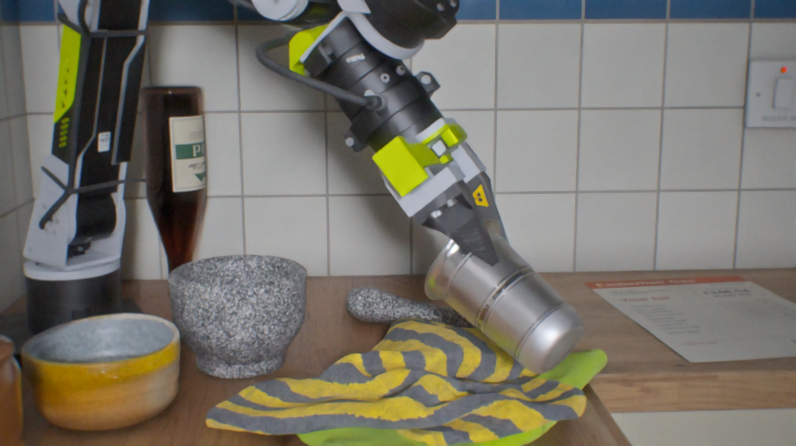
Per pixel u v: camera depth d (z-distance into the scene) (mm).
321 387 744
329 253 1215
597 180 1215
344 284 1184
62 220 901
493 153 1201
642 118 1202
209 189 1191
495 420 706
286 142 1184
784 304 1085
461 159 708
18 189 1126
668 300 1105
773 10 1182
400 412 702
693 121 1206
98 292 938
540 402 749
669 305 1085
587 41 1179
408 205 615
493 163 1203
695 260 1243
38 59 1148
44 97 1158
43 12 1136
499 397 705
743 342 953
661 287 1159
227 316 827
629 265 1240
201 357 864
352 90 660
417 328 837
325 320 1036
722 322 1017
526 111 1192
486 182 715
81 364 715
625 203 1223
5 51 1090
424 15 618
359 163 1194
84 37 821
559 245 1229
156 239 1200
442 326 859
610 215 1225
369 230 1212
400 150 589
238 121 1176
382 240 1215
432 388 730
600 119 1199
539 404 714
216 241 1204
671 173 1218
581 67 1185
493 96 1186
